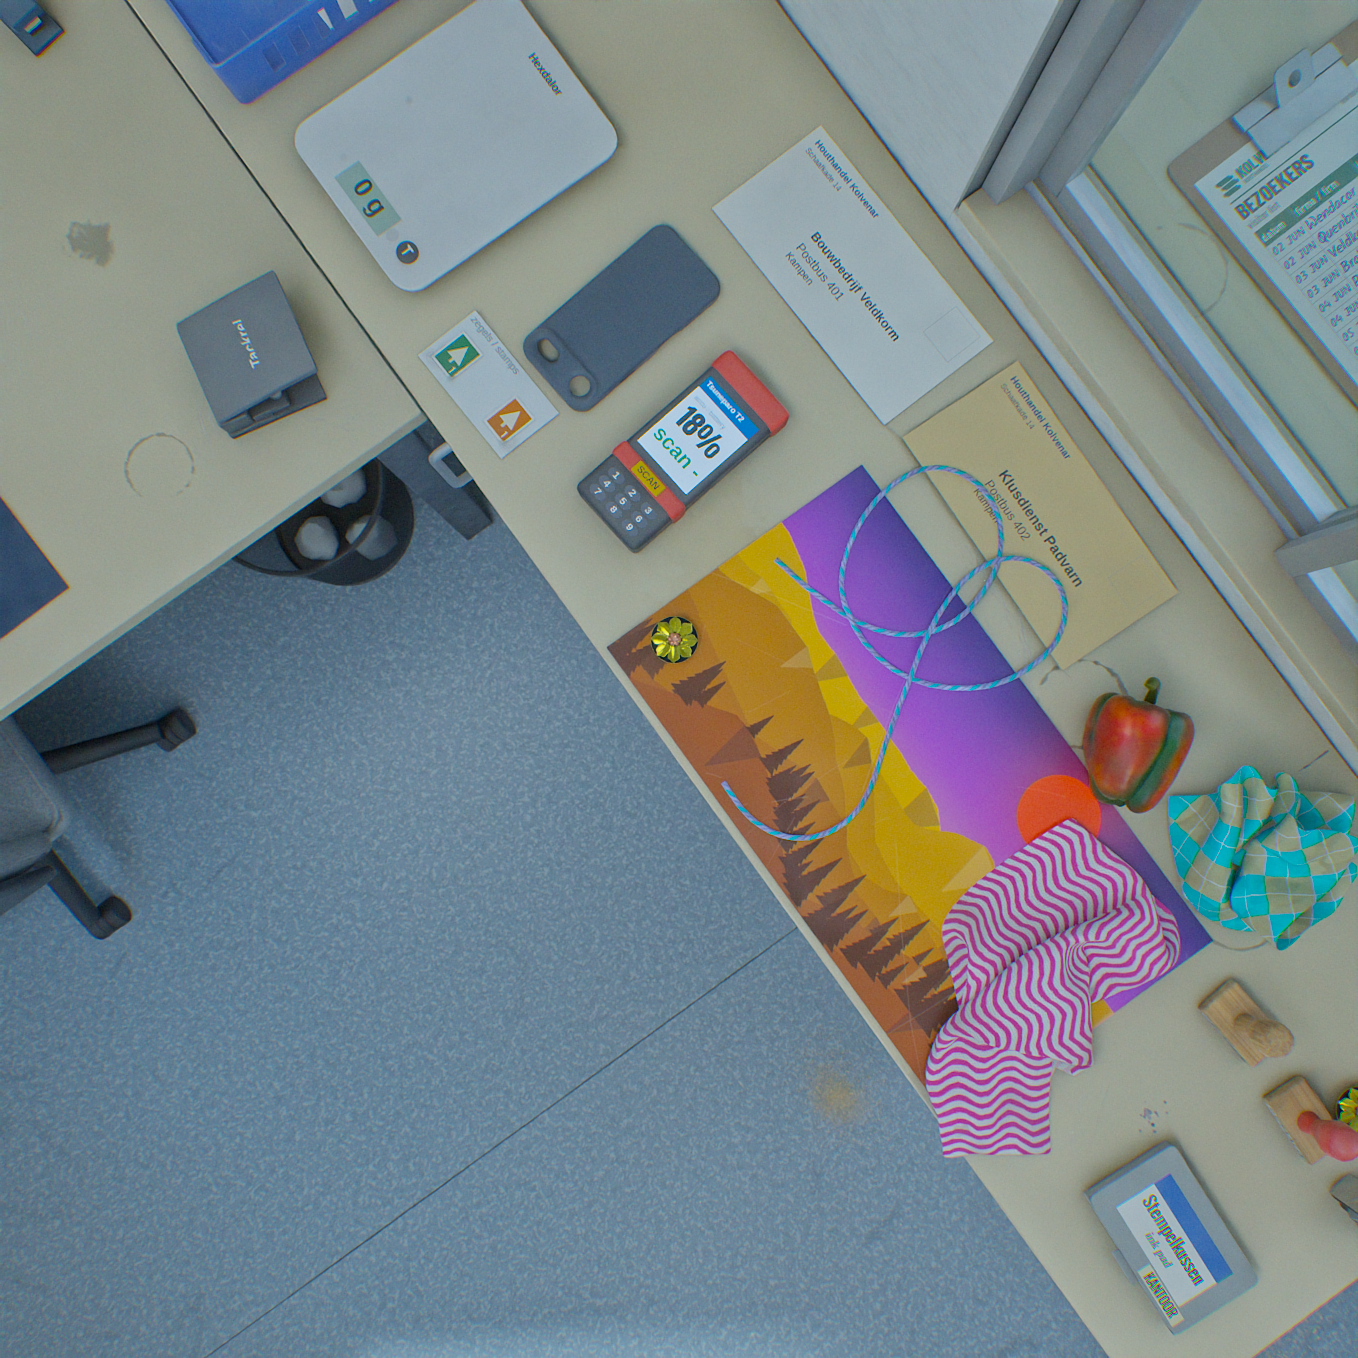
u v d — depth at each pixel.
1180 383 0.940
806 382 0.988
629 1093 1.880
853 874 0.968
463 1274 1.867
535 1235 1.870
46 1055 1.880
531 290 0.991
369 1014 1.884
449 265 0.973
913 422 0.987
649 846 1.896
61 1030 1.882
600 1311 1.865
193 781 1.900
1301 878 0.918
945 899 0.968
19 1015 1.883
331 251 0.992
